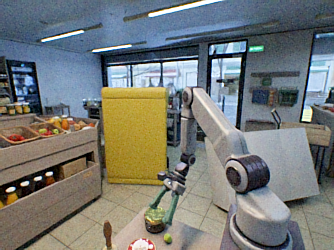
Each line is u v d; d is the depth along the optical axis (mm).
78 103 6244
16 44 4549
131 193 2179
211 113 487
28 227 1411
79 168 1899
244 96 4624
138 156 2293
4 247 1285
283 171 1898
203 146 3891
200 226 1667
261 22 3404
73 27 3681
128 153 2295
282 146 1953
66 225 1677
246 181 373
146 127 2210
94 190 1957
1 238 1264
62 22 3392
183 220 1742
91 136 1954
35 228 1458
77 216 1793
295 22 3404
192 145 652
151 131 2216
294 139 2012
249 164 384
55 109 5574
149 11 2615
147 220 665
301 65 3938
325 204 1983
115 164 2339
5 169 1324
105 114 2216
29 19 3237
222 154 450
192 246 616
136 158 2301
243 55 4478
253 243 354
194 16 3111
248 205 373
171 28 3753
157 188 2287
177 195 611
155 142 2240
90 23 3449
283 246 348
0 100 1896
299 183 1921
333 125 2578
